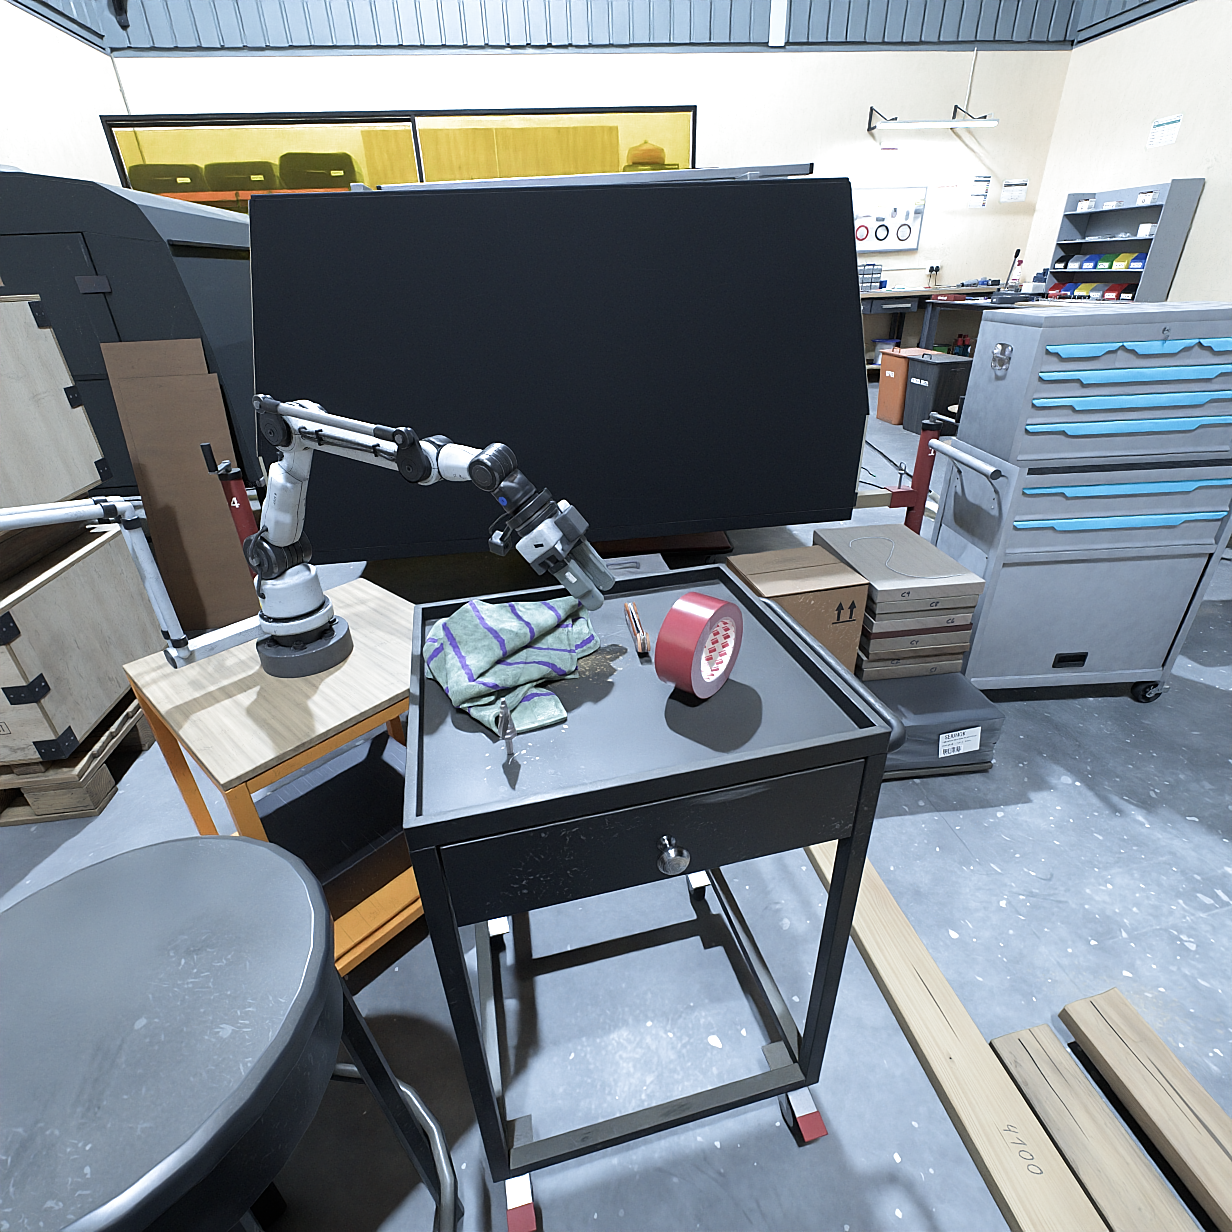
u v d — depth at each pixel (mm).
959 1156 1000
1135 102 5900
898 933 1291
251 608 2618
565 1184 987
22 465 1580
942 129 6656
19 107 4439
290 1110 495
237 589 2592
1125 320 1517
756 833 703
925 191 6868
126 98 5715
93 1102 434
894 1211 945
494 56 5917
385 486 1935
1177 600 1817
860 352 1940
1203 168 5382
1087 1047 1079
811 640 943
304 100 5881
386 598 1405
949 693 1731
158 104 5761
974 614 1831
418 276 1697
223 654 1219
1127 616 1835
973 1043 1106
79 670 1706
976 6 6225
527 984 1266
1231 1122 962
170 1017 483
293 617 1120
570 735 731
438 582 2935
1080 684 2068
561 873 659
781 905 1400
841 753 678
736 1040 1161
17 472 1563
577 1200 970
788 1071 995
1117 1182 935
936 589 1672
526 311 1769
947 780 1714
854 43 6255
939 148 6731
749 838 704
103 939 543
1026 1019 1174
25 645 1537
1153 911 1355
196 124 3355
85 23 5265
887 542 1927
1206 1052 1115
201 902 572
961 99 6557
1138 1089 1004
